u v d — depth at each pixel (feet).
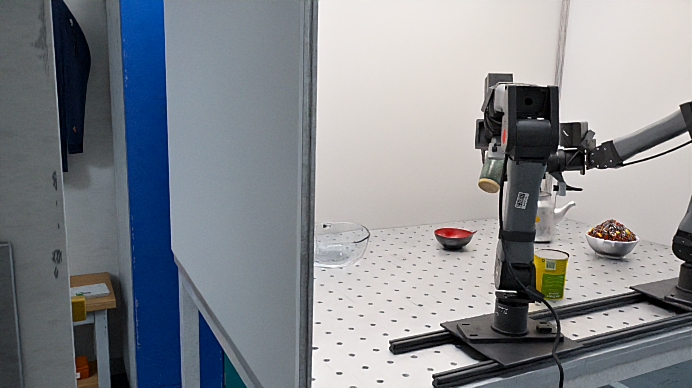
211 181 3.769
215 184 3.675
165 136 6.019
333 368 3.222
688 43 5.708
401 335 3.677
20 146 1.427
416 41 6.185
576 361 3.415
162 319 6.363
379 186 6.310
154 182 6.054
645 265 5.344
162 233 6.189
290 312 2.558
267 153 2.711
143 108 5.870
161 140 6.008
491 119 4.106
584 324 3.938
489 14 6.554
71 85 6.765
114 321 7.803
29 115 1.423
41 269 1.500
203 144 3.915
